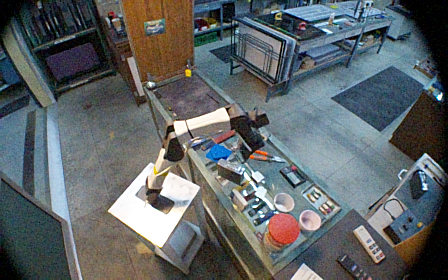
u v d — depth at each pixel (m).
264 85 3.128
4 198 1.101
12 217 1.101
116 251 1.650
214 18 4.293
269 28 2.534
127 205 0.958
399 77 3.253
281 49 2.251
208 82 1.619
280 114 2.685
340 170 2.088
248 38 2.632
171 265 1.577
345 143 2.323
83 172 2.191
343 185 1.972
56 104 3.051
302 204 1.869
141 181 1.042
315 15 2.992
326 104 2.792
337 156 2.207
